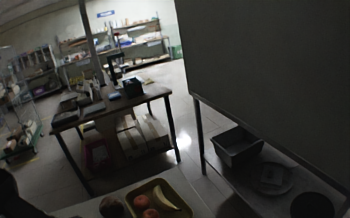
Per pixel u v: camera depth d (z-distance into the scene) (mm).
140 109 3306
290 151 653
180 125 2619
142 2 5941
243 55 743
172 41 6927
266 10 548
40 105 4787
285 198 1053
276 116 680
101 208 645
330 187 1236
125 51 6371
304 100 537
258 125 798
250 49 693
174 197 708
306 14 421
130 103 1500
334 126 450
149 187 766
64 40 5197
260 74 691
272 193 1087
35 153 2459
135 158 1786
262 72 678
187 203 679
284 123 650
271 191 1134
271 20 547
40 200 1649
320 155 522
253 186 1177
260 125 785
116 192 777
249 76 754
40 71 5031
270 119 716
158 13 6313
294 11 454
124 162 1759
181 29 1159
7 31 4366
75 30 5412
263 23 584
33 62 4936
